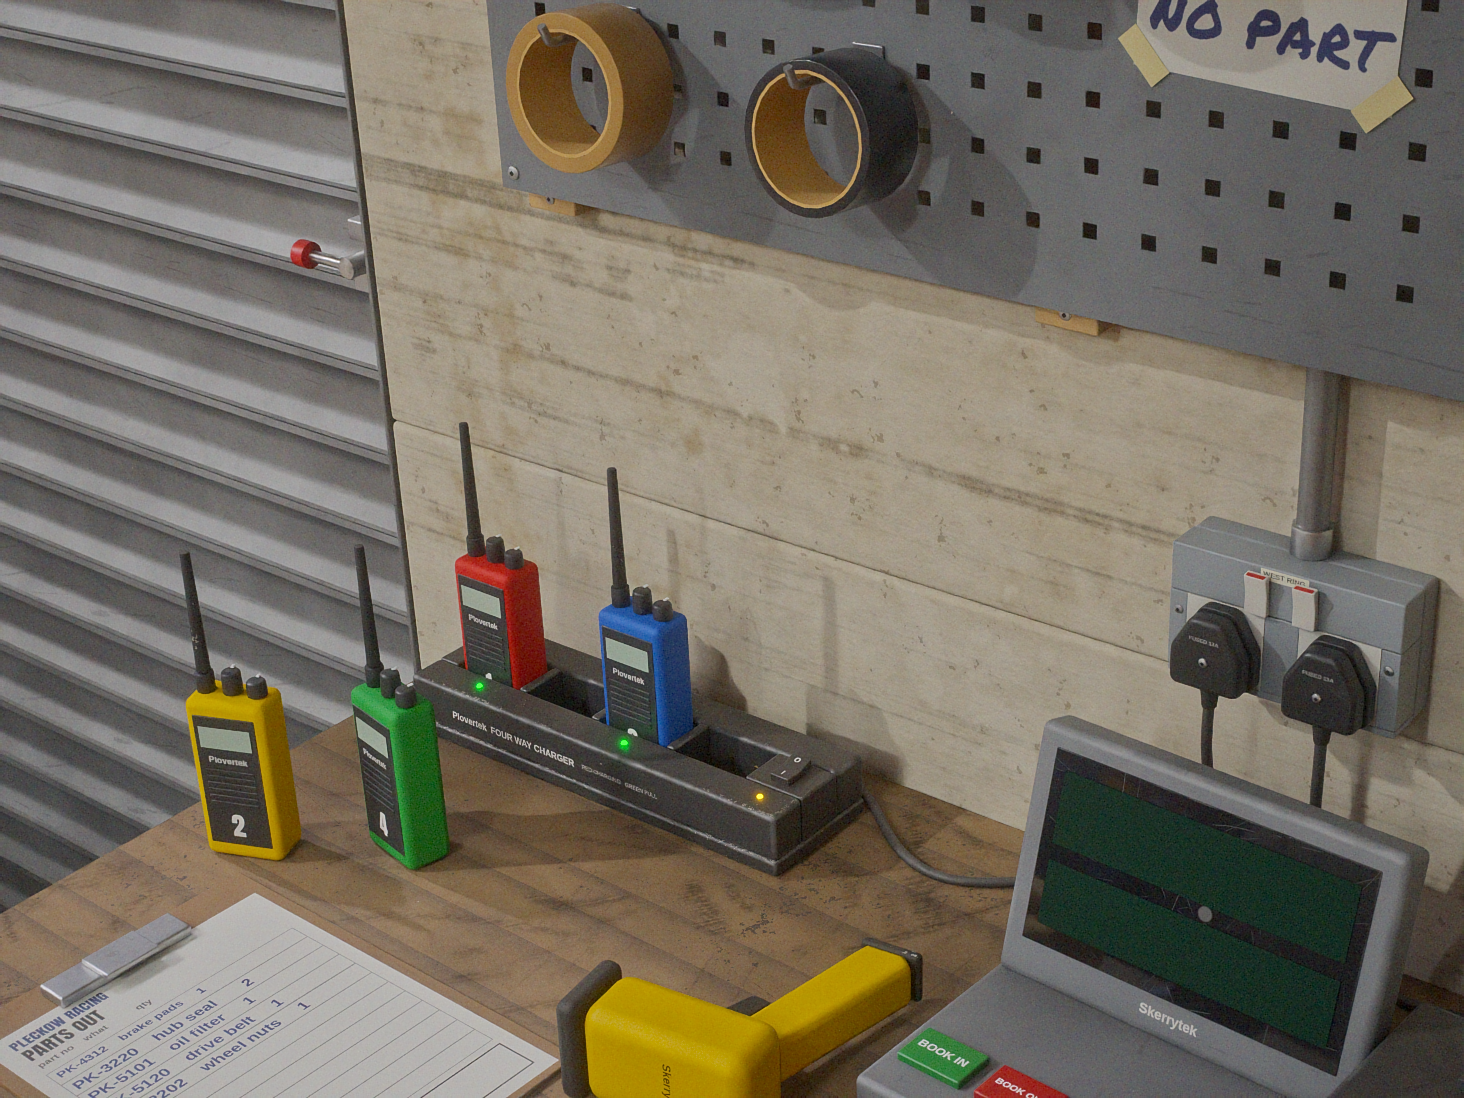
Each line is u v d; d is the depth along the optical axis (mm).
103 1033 1456
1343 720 1336
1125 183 1321
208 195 2078
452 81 1702
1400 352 1253
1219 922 1324
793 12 1424
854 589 1639
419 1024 1451
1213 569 1383
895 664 1641
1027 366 1472
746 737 1650
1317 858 1281
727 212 1518
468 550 1723
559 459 1783
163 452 2253
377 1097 1391
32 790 2706
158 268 2166
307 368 2080
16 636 2584
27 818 2710
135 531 2360
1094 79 1309
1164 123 1291
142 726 2495
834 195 1406
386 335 1858
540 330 1743
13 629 2588
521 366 1771
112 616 2442
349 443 2064
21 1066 1431
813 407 1599
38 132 2202
